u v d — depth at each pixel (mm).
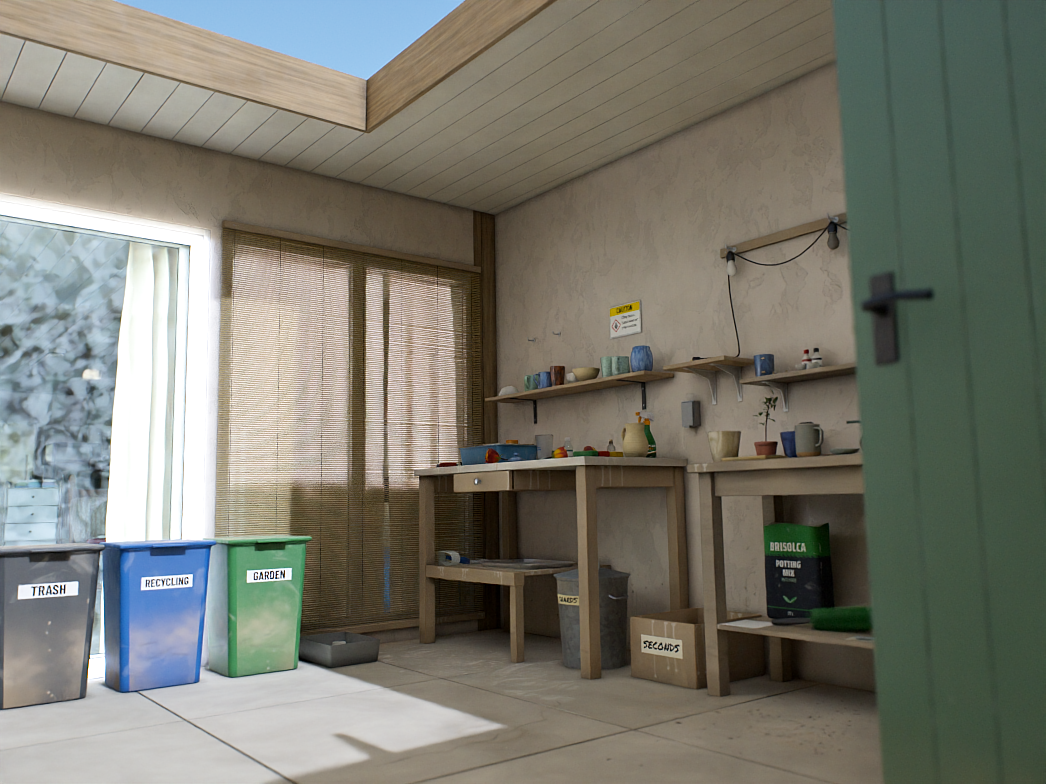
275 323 4640
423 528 4601
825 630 3015
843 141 1526
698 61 3503
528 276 5030
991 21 1314
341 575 4643
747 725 2786
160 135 4105
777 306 3672
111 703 3268
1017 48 1279
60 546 3363
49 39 3247
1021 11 1277
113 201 3971
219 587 3821
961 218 1338
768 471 3108
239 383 4436
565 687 3403
